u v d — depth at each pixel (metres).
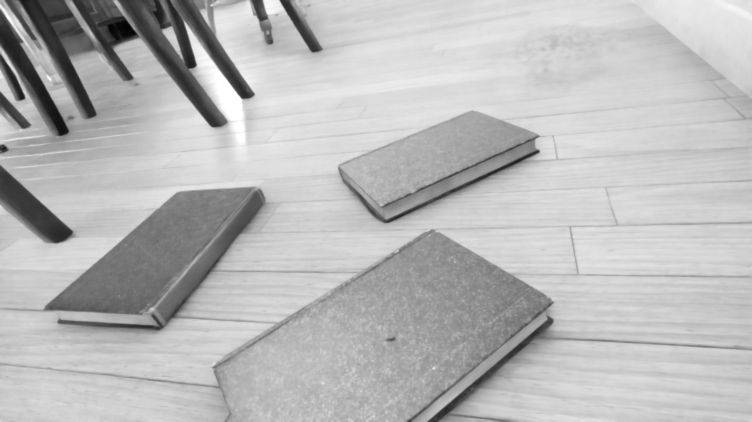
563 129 0.480
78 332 0.361
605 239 0.321
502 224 0.362
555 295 0.287
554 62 0.670
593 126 0.472
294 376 0.251
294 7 1.063
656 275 0.284
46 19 0.908
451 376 0.229
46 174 0.743
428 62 0.823
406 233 0.380
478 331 0.250
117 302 0.348
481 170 0.428
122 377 0.308
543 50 0.736
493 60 0.747
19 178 0.755
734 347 0.232
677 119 0.446
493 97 0.604
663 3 0.703
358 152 0.544
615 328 0.256
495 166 0.434
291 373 0.253
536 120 0.514
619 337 0.251
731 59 0.488
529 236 0.342
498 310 0.259
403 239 0.373
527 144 0.441
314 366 0.254
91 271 0.398
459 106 0.602
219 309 0.347
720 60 0.514
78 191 0.641
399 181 0.417
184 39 1.258
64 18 2.186
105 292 0.364
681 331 0.246
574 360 0.245
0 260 0.504
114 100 1.168
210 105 0.738
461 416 0.234
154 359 0.316
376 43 1.065
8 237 0.554
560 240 0.330
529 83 0.620
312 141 0.609
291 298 0.340
